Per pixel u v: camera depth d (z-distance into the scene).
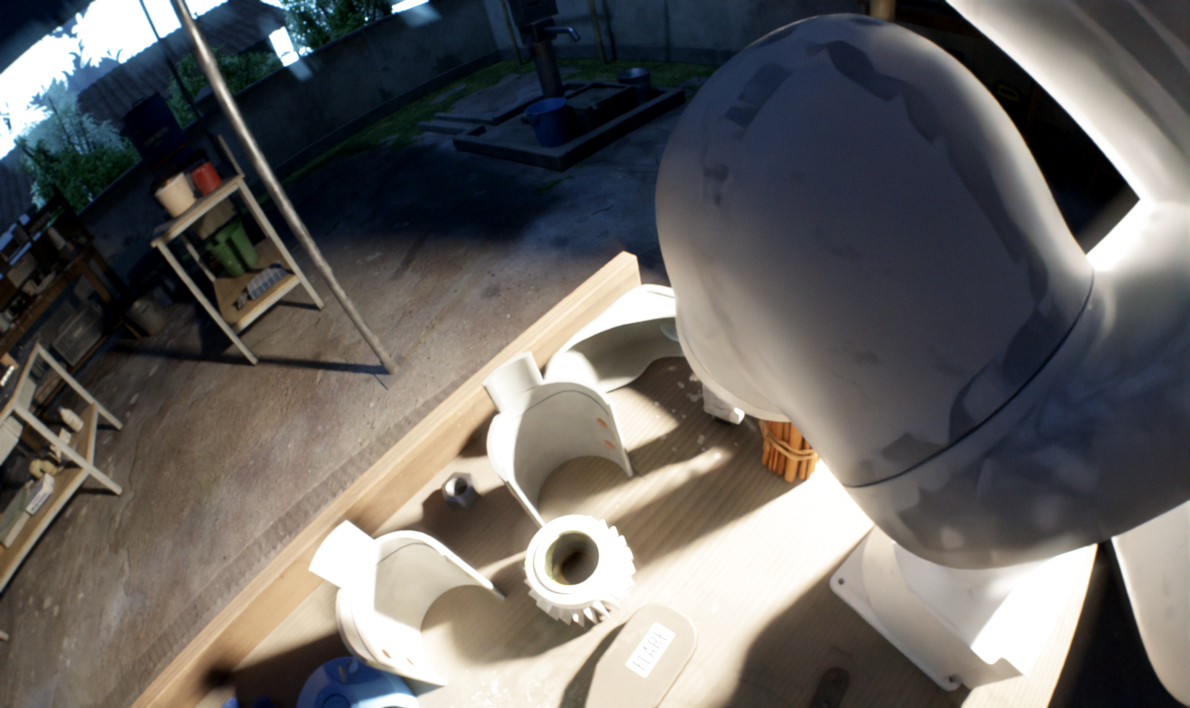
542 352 0.479
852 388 0.070
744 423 0.417
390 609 0.311
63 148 3.361
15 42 1.193
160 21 7.897
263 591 0.332
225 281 2.208
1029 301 0.054
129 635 1.117
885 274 0.059
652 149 2.560
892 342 0.062
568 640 0.323
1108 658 0.626
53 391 2.202
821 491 0.360
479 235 2.272
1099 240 1.488
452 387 1.625
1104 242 0.071
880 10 0.836
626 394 0.463
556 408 0.372
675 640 0.296
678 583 0.338
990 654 0.191
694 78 3.380
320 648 0.339
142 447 1.812
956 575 0.215
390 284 2.159
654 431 0.430
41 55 5.904
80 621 1.160
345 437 1.570
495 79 4.578
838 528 0.337
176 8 0.669
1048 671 0.215
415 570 0.324
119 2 6.083
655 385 0.464
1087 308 0.053
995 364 0.057
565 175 2.528
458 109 4.025
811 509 0.352
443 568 0.334
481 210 2.450
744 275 0.072
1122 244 0.061
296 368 1.900
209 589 1.230
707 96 0.071
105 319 2.472
